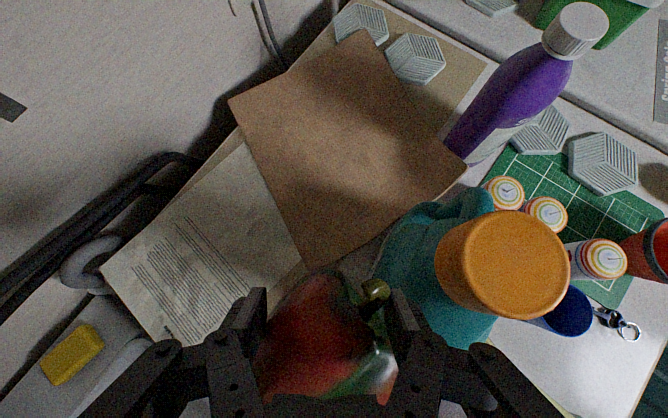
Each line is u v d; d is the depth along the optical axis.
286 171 0.468
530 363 0.393
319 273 0.165
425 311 0.204
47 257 0.400
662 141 0.466
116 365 0.517
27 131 0.323
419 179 0.439
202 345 0.112
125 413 0.079
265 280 0.432
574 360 0.391
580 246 0.365
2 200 0.344
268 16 0.476
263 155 0.476
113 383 0.088
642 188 0.443
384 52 0.509
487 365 0.097
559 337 0.399
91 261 0.517
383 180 0.456
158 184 0.540
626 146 0.449
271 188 0.463
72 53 0.315
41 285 0.461
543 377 0.388
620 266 0.345
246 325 0.118
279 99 0.501
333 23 0.527
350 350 0.127
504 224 0.155
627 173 0.439
